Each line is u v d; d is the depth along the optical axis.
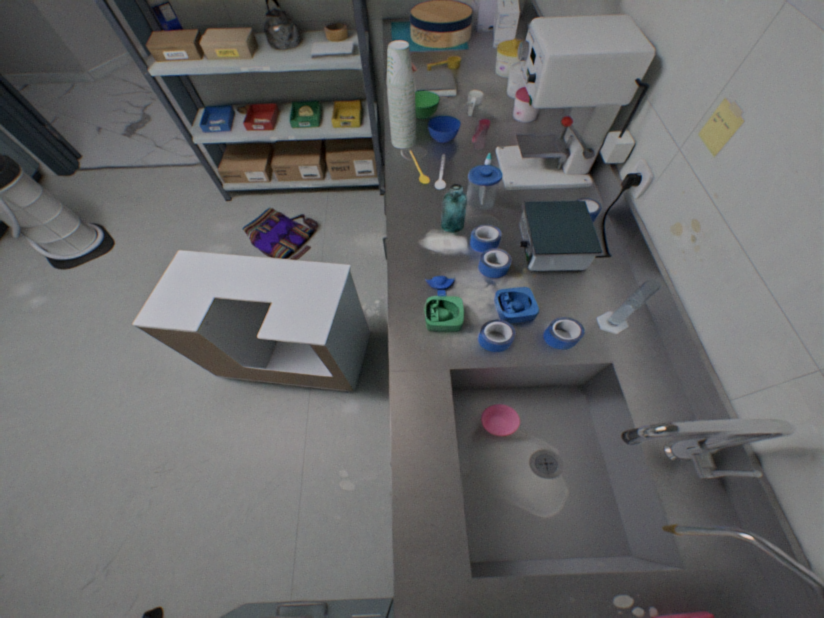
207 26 1.893
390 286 1.068
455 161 1.334
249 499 1.602
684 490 0.792
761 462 0.726
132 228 2.407
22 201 1.904
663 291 0.949
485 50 1.717
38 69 3.200
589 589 0.710
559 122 1.437
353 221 2.402
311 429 1.746
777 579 0.684
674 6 0.882
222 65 1.768
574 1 1.372
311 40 1.874
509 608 0.698
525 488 0.978
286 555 1.497
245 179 2.405
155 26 1.858
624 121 1.107
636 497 0.867
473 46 1.737
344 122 2.098
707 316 0.838
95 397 1.843
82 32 3.080
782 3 0.636
